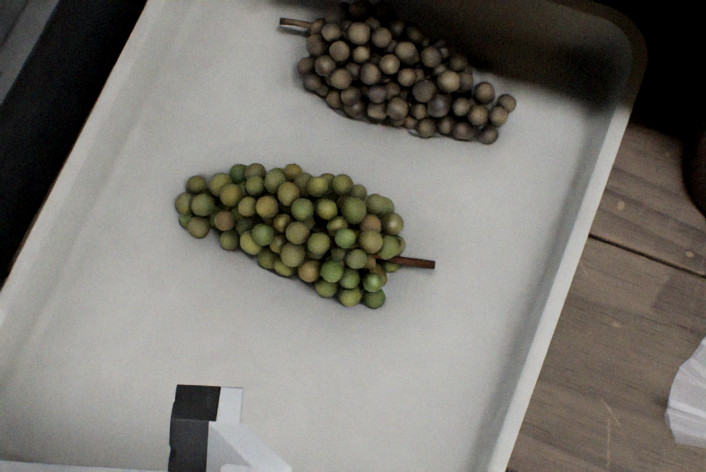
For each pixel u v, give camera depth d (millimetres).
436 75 790
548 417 756
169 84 835
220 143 819
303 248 760
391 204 770
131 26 967
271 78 834
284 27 846
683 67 832
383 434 751
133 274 790
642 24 844
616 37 805
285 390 762
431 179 806
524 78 828
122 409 761
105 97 793
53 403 764
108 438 756
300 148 816
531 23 828
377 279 745
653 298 779
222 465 258
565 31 823
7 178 847
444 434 750
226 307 781
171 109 828
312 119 823
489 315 774
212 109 827
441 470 743
